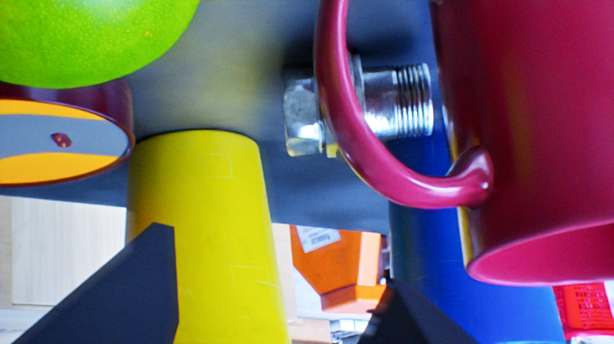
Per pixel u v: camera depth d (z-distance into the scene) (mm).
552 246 305
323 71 251
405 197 249
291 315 1833
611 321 4288
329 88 249
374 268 2550
